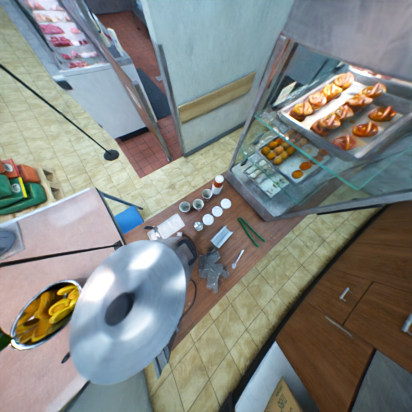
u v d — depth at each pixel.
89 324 0.192
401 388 0.692
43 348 0.625
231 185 0.785
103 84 1.458
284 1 1.188
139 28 3.521
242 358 1.125
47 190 1.534
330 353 0.862
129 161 1.919
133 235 0.648
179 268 0.227
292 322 1.113
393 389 0.698
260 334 1.184
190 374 1.085
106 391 0.865
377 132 0.327
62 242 0.790
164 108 2.429
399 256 1.102
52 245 0.783
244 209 0.723
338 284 1.149
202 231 0.666
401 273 1.005
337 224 1.619
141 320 0.190
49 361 0.611
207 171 1.892
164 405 1.035
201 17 0.899
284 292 1.312
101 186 1.735
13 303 0.684
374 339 0.820
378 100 0.376
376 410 0.684
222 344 1.150
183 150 1.819
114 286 0.205
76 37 1.614
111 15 3.632
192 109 1.340
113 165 1.879
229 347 1.145
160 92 2.610
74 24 1.693
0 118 2.109
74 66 1.379
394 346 0.775
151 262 0.222
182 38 0.906
